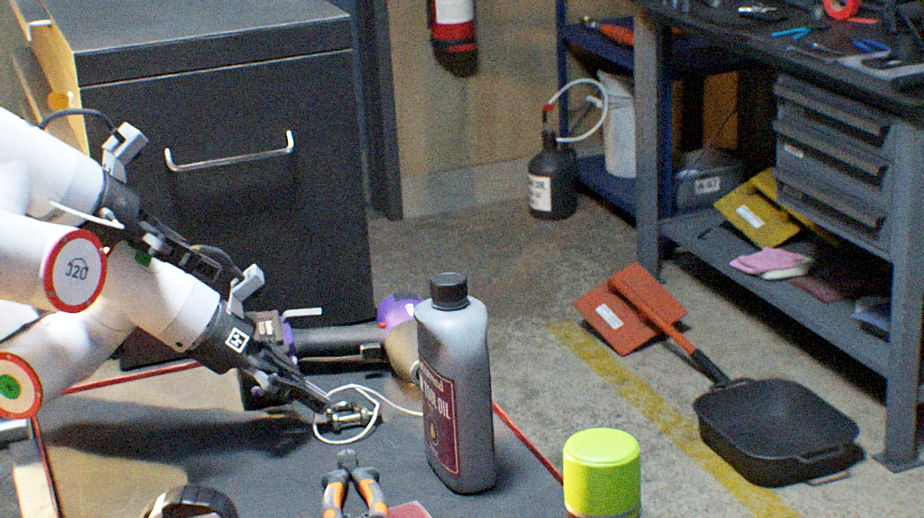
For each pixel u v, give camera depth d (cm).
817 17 392.8
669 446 366.6
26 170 144.0
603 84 518.5
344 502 159.4
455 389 154.5
